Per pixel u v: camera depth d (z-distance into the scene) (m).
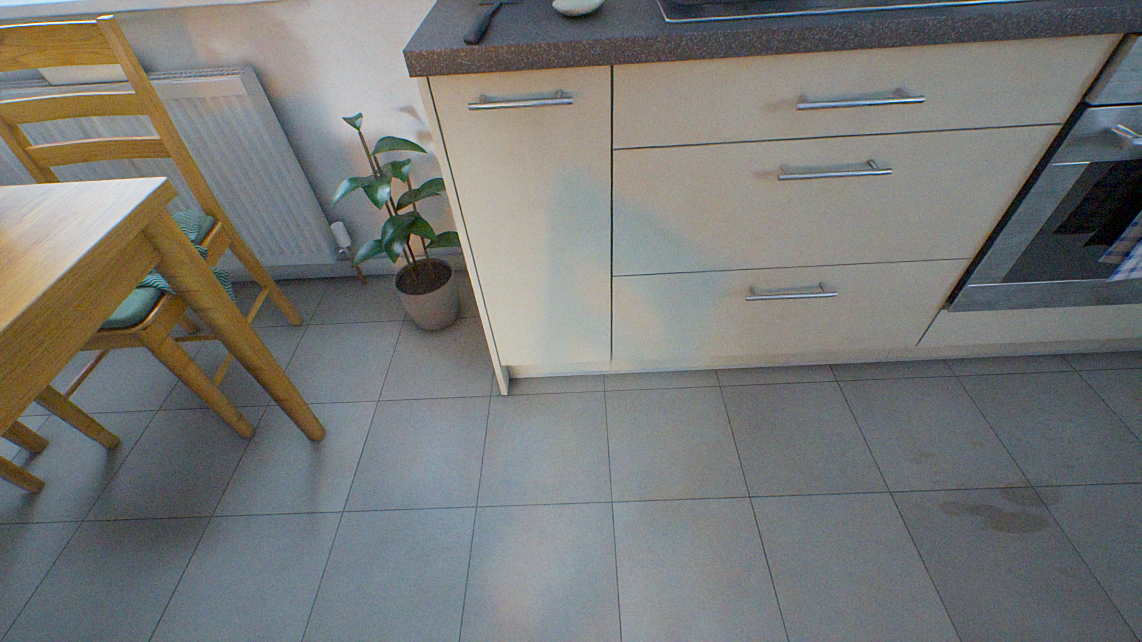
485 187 0.938
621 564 1.085
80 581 1.123
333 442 1.342
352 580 1.092
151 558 1.150
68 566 1.148
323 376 1.506
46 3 1.170
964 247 1.056
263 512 1.214
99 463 1.335
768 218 0.997
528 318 1.194
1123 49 0.769
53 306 0.655
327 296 1.764
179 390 1.498
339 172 1.546
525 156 0.894
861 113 0.846
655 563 1.082
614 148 0.886
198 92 1.272
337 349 1.581
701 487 1.197
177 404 1.461
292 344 1.607
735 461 1.239
